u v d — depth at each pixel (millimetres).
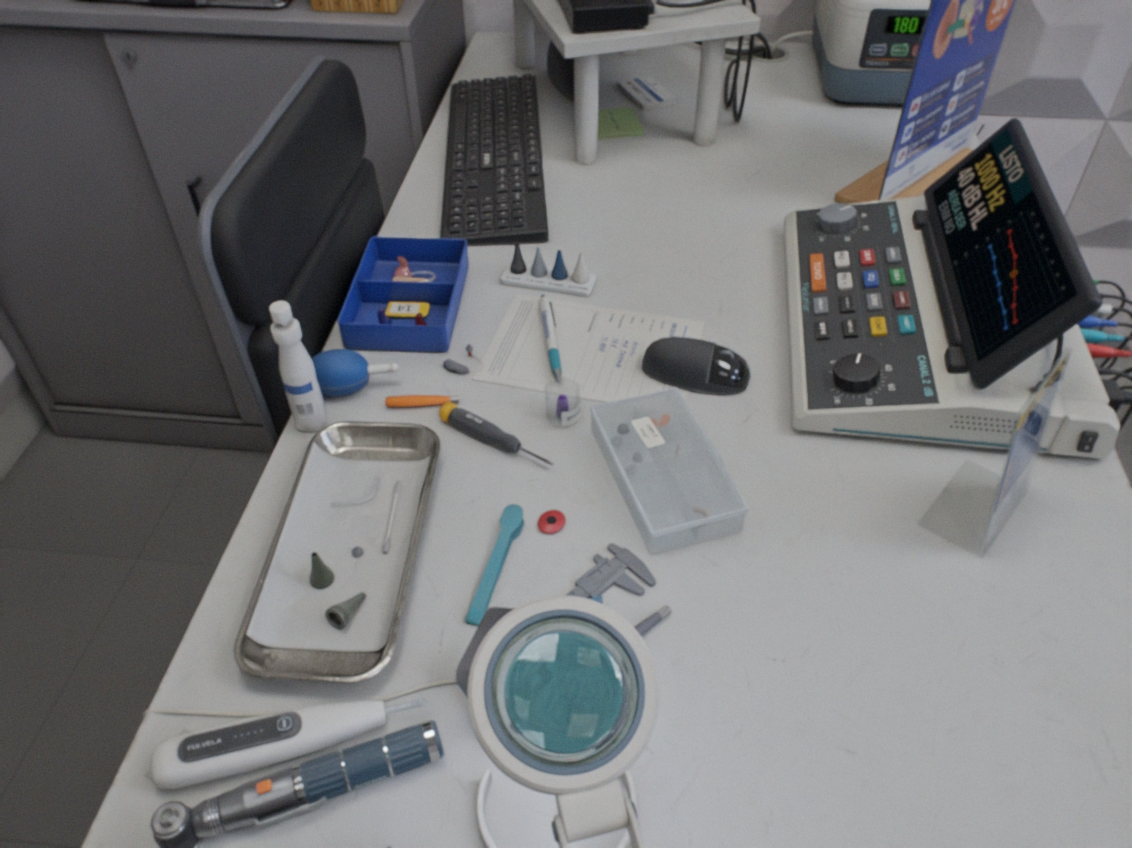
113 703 1462
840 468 810
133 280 1609
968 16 1008
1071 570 728
